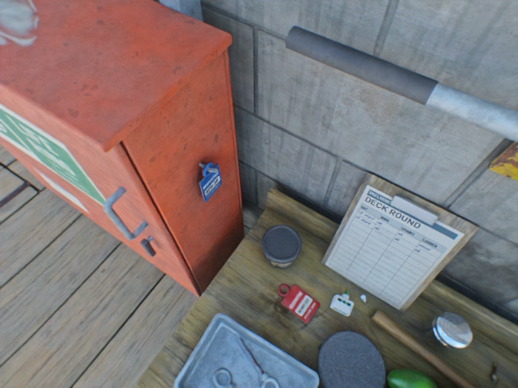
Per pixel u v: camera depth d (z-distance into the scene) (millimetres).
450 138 563
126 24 561
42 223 1940
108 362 1575
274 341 831
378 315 837
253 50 675
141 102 468
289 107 731
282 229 906
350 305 828
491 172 565
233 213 1012
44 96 473
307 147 794
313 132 745
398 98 564
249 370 795
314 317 860
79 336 1633
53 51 523
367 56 480
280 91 711
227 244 1110
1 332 1650
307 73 635
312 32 512
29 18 563
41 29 550
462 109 442
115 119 452
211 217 880
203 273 1045
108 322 1665
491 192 594
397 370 770
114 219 624
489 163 561
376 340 833
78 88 482
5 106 671
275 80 697
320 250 953
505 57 437
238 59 714
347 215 811
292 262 908
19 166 2147
